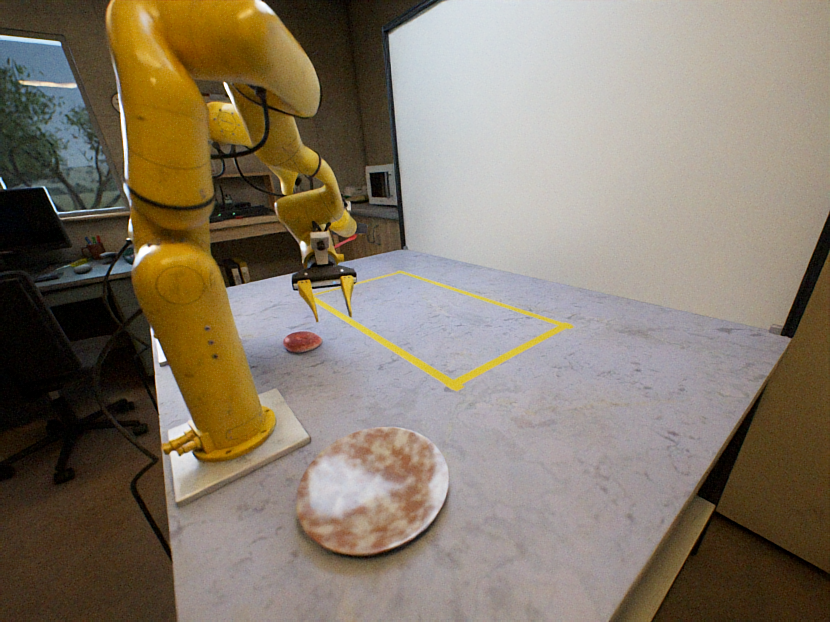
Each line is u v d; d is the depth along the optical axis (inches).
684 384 24.86
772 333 30.73
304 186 116.41
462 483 18.32
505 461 19.48
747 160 29.24
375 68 107.72
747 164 29.31
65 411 63.35
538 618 12.69
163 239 17.94
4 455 65.58
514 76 43.29
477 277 51.85
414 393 25.97
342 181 124.00
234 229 89.18
